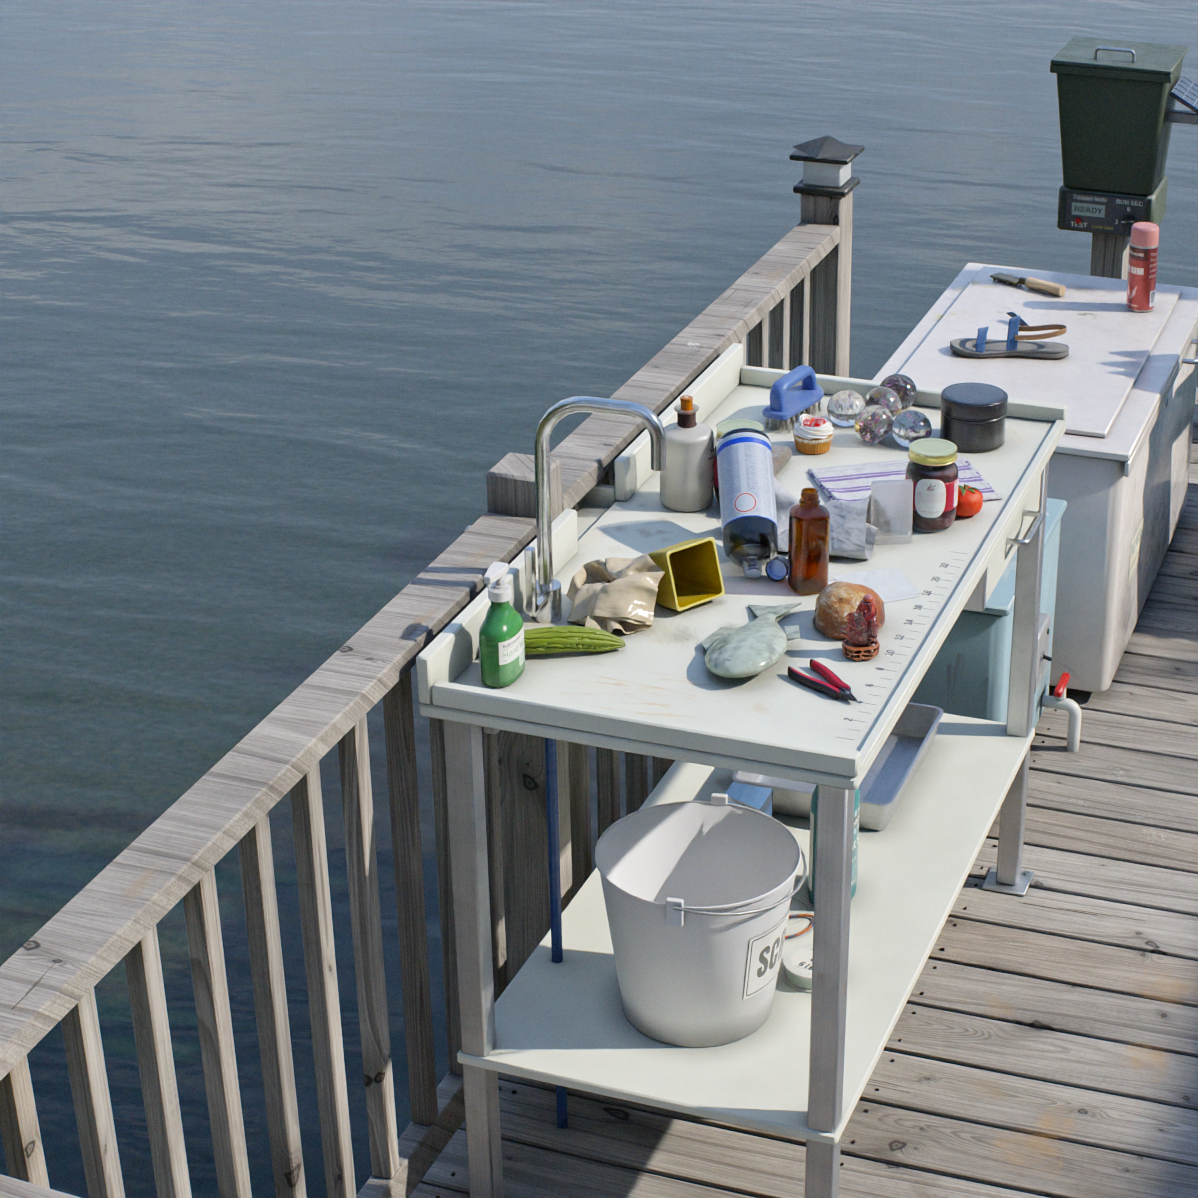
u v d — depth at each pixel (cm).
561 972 367.0
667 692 323.6
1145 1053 396.7
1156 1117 381.0
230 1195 303.8
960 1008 410.3
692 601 345.8
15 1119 251.9
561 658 333.3
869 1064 344.1
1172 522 572.5
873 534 362.0
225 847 281.2
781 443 403.0
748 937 339.6
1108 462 484.3
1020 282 571.7
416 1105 359.7
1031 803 472.0
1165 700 509.3
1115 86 621.9
